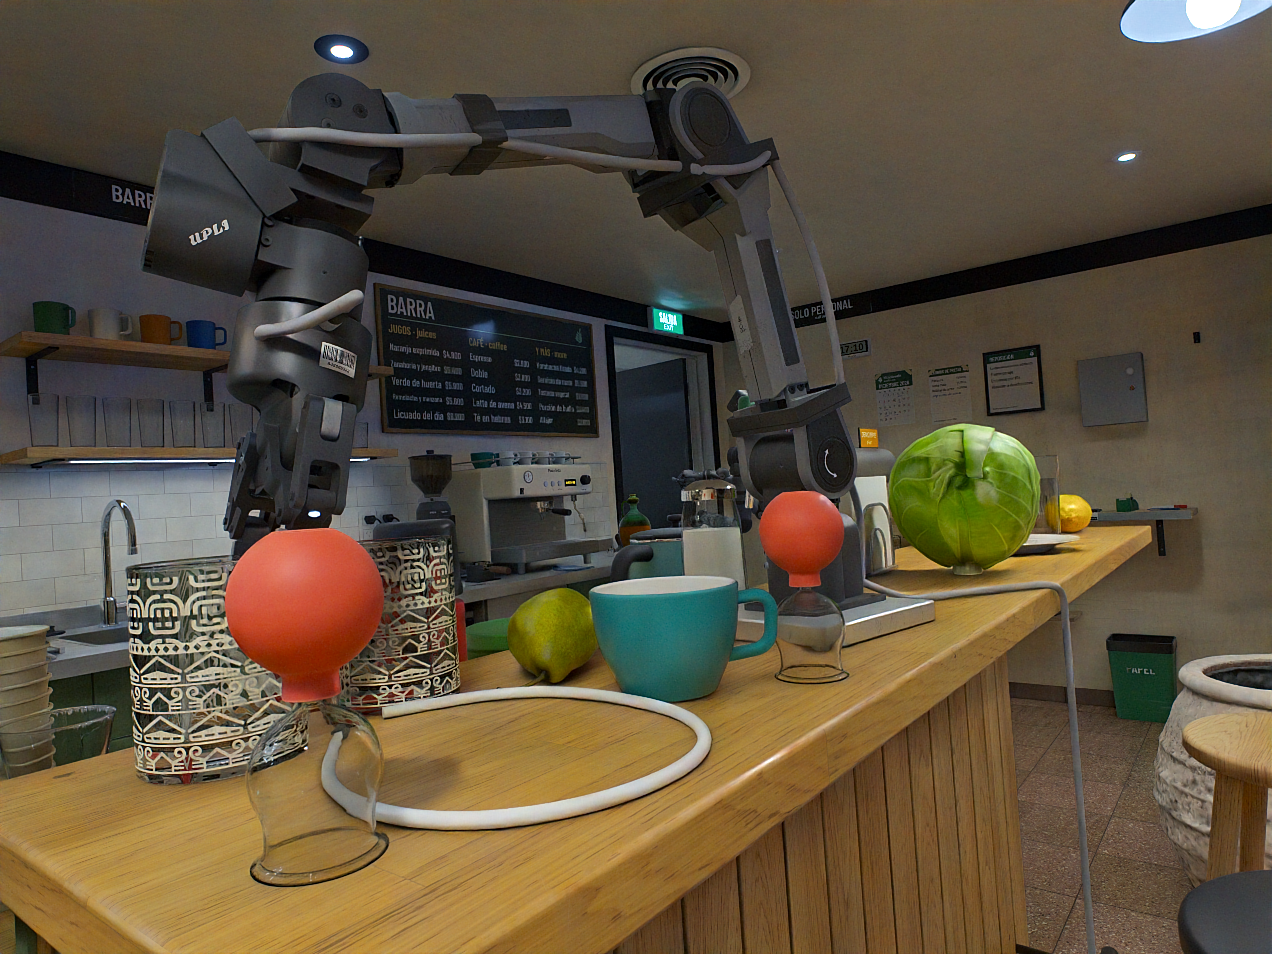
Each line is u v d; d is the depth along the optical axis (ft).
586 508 13.310
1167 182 10.255
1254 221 11.504
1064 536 4.094
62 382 7.638
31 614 7.269
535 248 11.234
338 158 1.517
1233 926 2.447
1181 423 12.121
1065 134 8.565
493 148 1.726
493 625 2.748
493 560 10.316
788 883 3.012
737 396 11.099
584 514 13.262
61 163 7.698
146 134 7.240
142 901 0.879
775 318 2.171
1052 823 8.725
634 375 17.756
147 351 7.528
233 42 5.937
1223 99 7.976
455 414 11.274
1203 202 11.154
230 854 0.987
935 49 6.682
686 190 2.051
